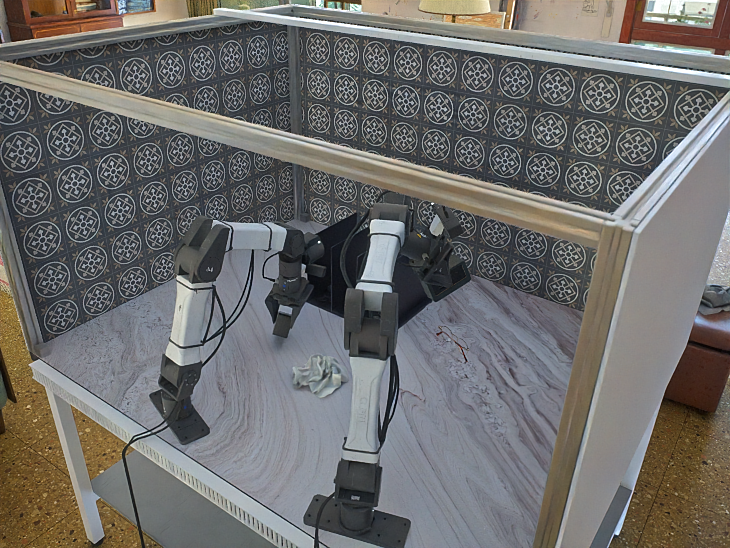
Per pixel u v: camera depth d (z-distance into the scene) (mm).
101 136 1691
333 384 1600
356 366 1153
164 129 1849
